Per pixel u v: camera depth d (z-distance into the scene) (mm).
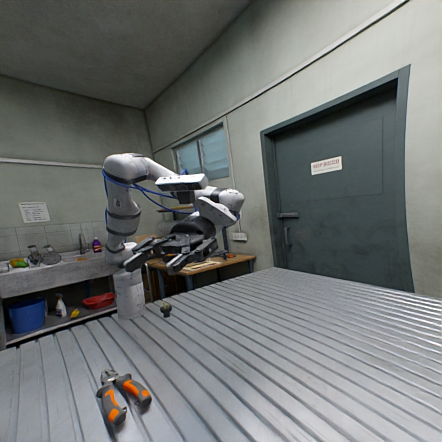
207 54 2408
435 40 1297
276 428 474
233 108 2238
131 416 529
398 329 757
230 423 488
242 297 1070
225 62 2257
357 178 1672
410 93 1362
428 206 1355
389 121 1523
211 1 1967
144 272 2964
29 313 2400
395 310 874
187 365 650
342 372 591
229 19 2122
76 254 2985
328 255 1902
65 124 2988
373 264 1686
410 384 566
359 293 1031
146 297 2936
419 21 1334
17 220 2735
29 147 2806
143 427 514
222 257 2378
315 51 1682
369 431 465
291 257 2162
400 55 1384
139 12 2018
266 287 1176
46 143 2884
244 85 2134
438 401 522
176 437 476
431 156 1324
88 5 1966
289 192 2069
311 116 1764
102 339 833
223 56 2265
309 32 1702
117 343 803
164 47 2356
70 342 844
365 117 1607
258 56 1999
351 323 802
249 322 837
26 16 2066
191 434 477
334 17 1593
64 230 2941
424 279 1421
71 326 2829
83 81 2822
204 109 2559
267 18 1911
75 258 2903
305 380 571
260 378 584
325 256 1922
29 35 2232
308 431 472
